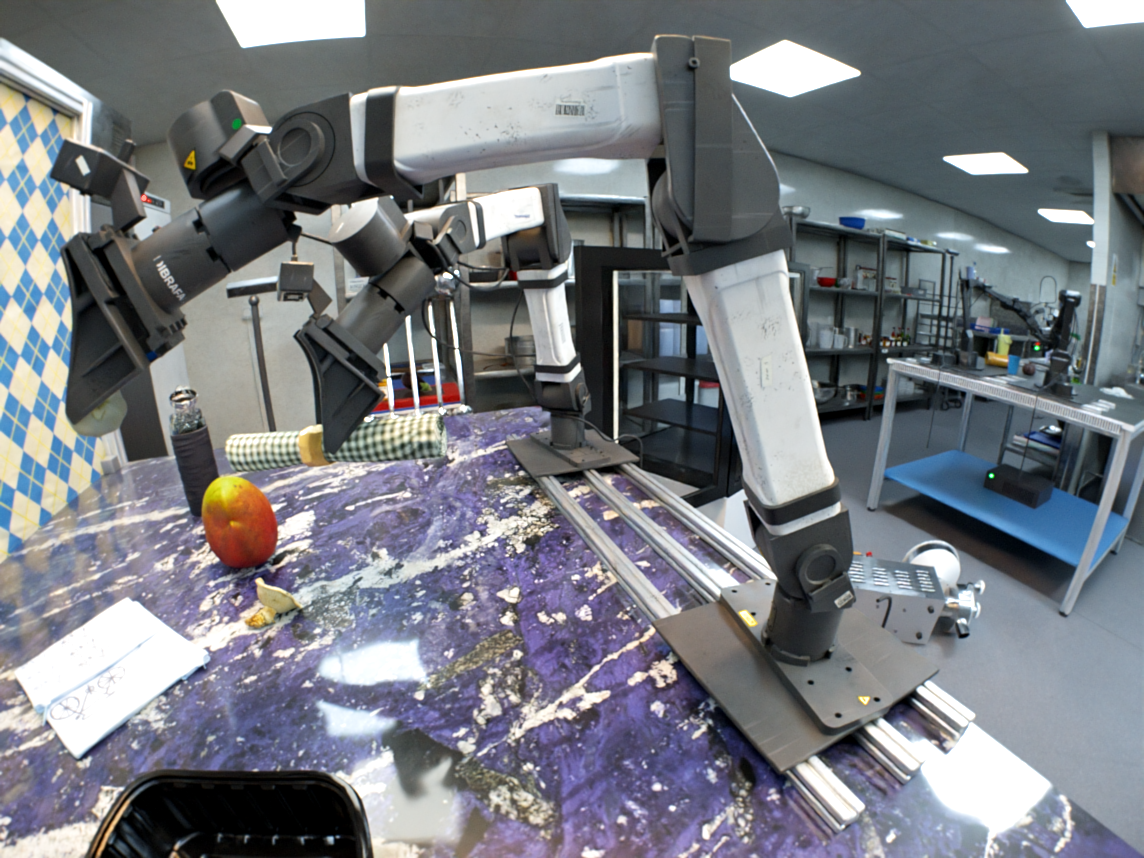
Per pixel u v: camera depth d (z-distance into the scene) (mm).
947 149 2848
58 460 715
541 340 803
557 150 268
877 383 5135
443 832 272
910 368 2218
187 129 234
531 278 743
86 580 499
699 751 339
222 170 256
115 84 1326
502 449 1022
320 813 246
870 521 2524
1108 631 1352
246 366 2889
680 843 264
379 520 720
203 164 244
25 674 296
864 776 293
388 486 844
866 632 415
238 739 321
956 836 224
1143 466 1670
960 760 283
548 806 297
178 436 665
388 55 1893
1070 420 1474
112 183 208
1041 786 234
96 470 865
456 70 2191
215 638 438
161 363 1773
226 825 233
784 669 371
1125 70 975
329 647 448
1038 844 192
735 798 294
